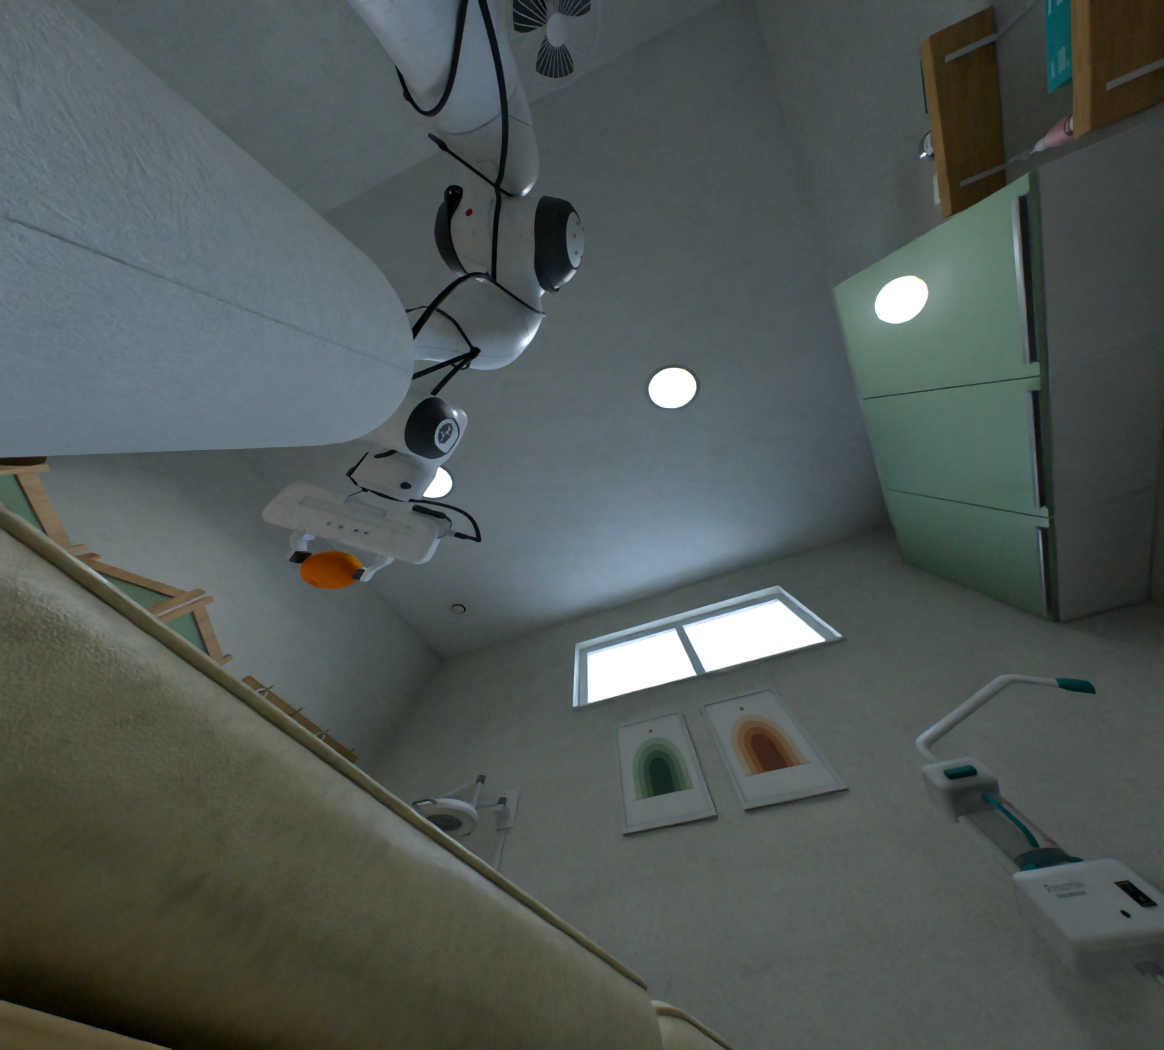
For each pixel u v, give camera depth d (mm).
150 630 108
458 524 2141
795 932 765
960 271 917
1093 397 900
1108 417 920
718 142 1444
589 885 976
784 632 1715
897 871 795
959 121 905
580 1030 162
